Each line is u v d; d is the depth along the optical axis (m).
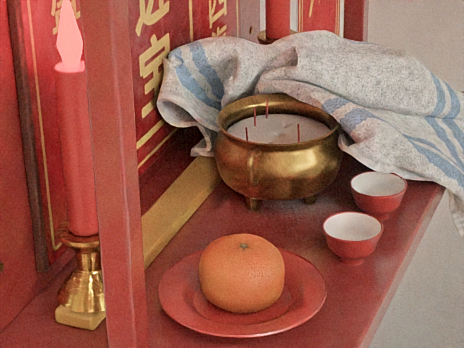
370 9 1.601
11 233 0.838
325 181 0.969
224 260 0.834
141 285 0.767
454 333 1.774
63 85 0.782
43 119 0.840
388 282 0.894
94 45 0.683
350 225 0.935
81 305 0.847
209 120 1.040
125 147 0.712
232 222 0.981
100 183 0.725
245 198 0.995
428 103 1.088
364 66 1.040
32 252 0.871
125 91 0.701
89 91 0.699
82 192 0.817
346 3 1.196
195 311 0.846
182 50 1.024
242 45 1.024
